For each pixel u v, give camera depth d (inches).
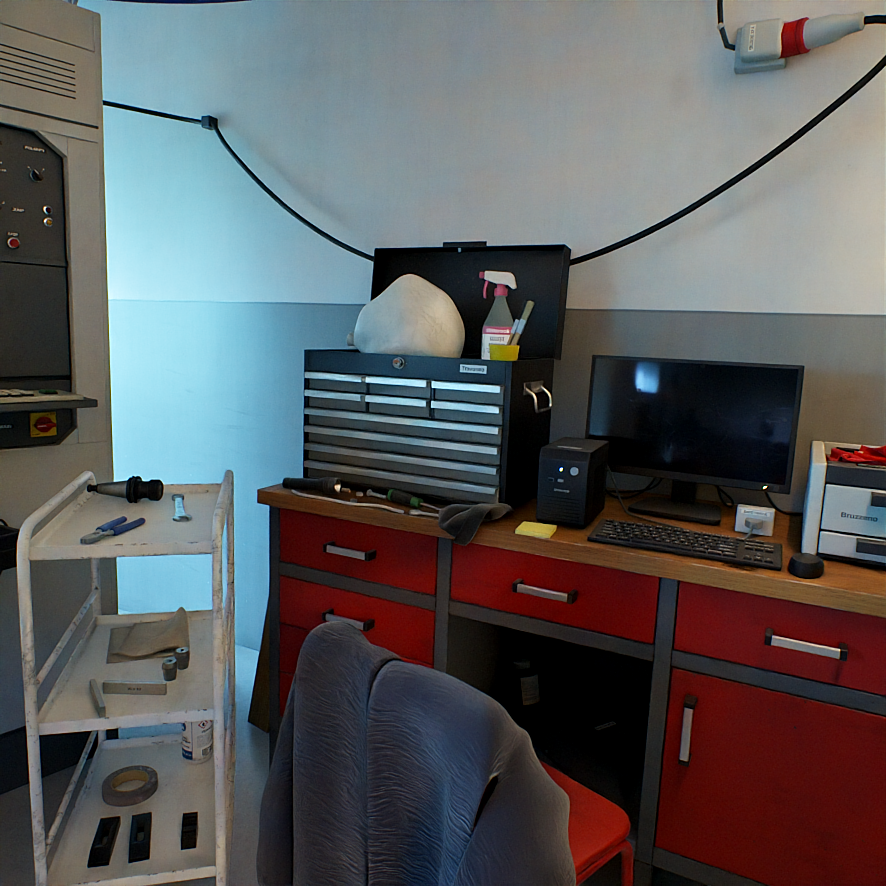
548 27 79.82
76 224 73.19
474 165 85.72
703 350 76.39
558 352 77.72
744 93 71.73
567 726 78.44
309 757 46.13
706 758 57.29
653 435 71.09
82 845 58.03
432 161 88.16
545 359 74.32
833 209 69.41
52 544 52.01
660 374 70.50
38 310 72.36
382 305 74.78
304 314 99.70
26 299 71.41
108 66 111.33
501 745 36.07
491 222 85.59
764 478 66.35
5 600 72.71
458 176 86.83
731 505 74.13
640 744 75.45
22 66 67.74
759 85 71.04
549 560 61.48
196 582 115.74
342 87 92.72
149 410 116.04
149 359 114.68
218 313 106.88
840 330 70.35
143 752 70.98
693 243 75.59
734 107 72.29
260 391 104.94
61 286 73.69
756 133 71.67
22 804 74.18
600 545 59.16
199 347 109.43
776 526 67.48
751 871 56.69
